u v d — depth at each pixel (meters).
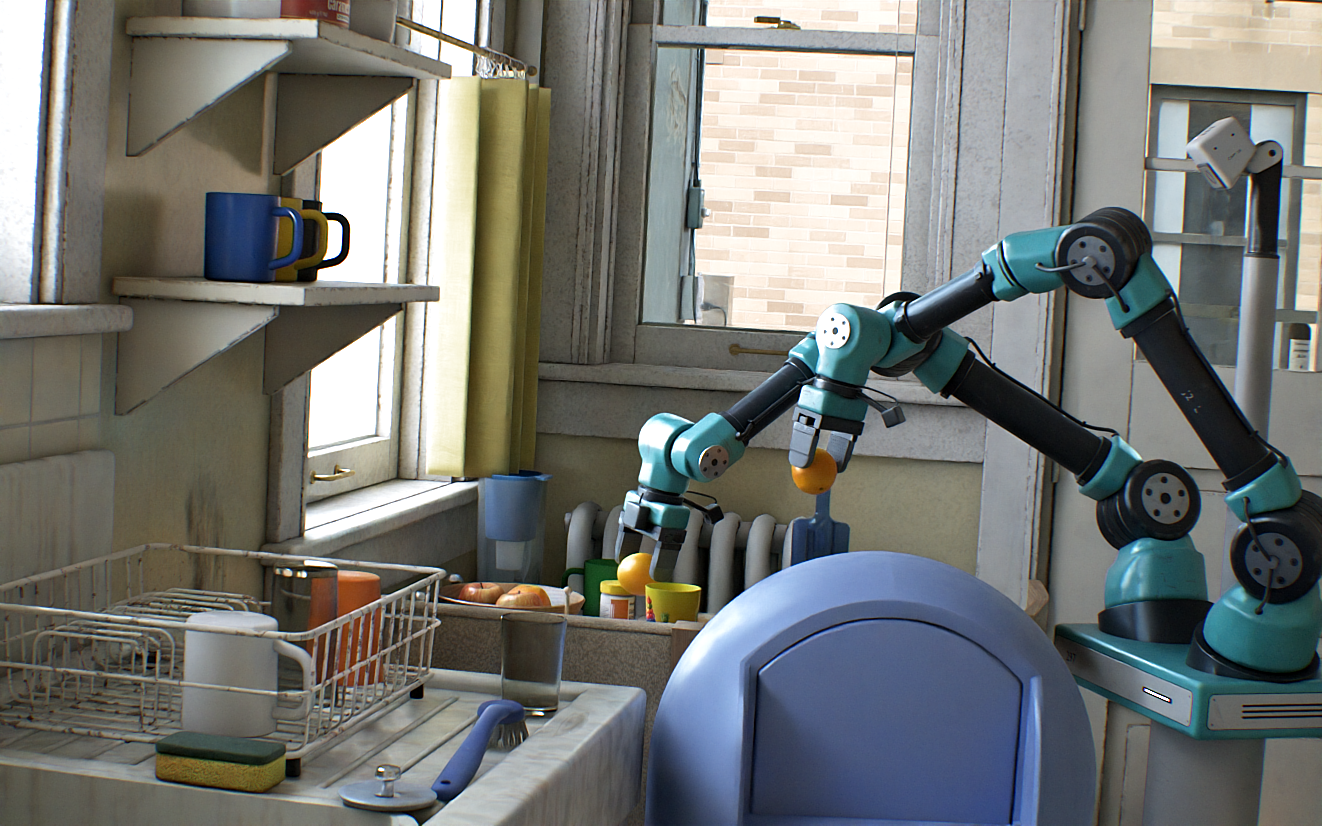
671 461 3.194
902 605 2.091
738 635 2.125
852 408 3.098
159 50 2.306
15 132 2.141
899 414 3.043
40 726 1.793
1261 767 3.096
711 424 3.170
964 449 3.783
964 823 2.098
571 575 3.750
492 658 2.628
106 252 2.312
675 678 2.186
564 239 3.901
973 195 3.757
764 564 3.687
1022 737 2.098
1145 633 3.181
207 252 2.351
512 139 3.465
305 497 2.920
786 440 3.843
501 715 1.901
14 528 2.056
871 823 2.083
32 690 1.825
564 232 3.900
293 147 2.749
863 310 3.073
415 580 3.531
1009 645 2.093
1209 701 2.864
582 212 3.889
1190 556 3.228
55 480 2.138
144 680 1.769
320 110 2.739
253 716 1.807
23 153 2.140
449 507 3.520
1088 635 3.216
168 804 1.680
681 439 3.172
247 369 2.744
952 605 2.100
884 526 3.834
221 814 1.671
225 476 2.693
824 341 3.082
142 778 1.693
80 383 2.257
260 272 2.348
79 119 2.180
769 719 2.098
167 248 2.472
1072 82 3.734
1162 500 3.254
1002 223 3.749
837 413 3.078
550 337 3.914
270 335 2.766
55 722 1.820
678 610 3.131
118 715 1.960
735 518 3.747
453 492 3.559
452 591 3.382
